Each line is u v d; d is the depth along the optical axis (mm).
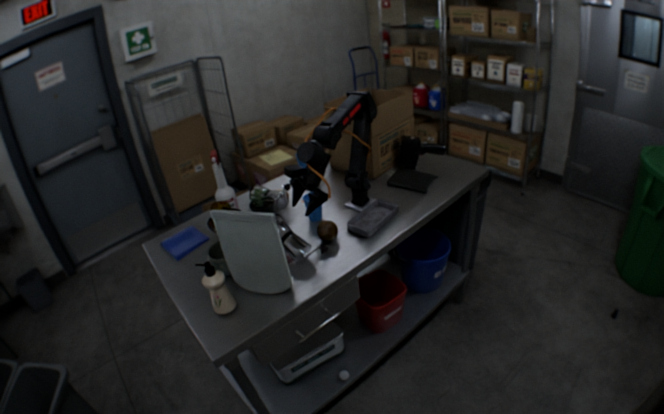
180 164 2884
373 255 1157
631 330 1622
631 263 1877
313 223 1333
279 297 1014
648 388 1270
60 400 687
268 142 3196
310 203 1082
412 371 1695
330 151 1671
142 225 3041
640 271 1794
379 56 4151
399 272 1992
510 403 1442
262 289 1013
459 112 3203
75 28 1991
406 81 4035
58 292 2312
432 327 1932
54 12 1716
